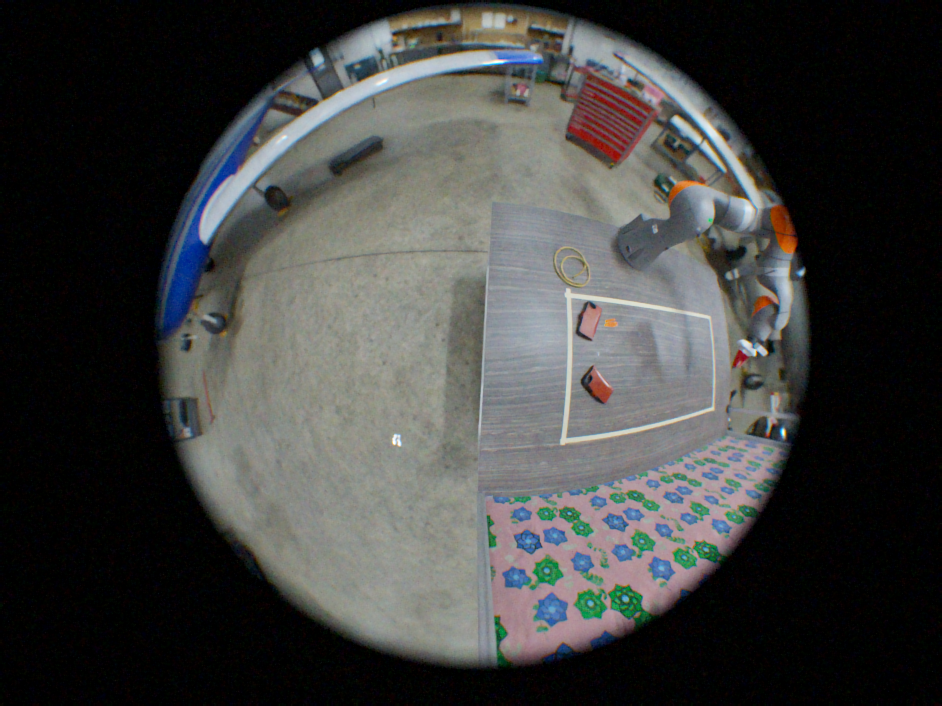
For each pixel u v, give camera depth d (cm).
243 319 137.4
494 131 187.7
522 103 213.8
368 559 103.5
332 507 112.9
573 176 175.2
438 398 134.8
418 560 107.9
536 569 24.7
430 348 140.1
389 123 194.2
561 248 69.2
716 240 166.7
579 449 58.7
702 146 130.8
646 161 201.5
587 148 191.0
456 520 118.6
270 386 128.3
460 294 146.9
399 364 137.6
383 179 167.4
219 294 141.2
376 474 122.8
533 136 188.6
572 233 71.8
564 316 65.9
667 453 57.8
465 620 88.3
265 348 133.9
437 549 111.8
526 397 61.4
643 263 66.0
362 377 135.0
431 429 131.1
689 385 63.0
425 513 118.8
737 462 33.0
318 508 110.9
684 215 36.5
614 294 68.1
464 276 149.2
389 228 155.6
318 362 135.0
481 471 57.0
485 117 196.3
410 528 115.1
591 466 57.6
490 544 33.6
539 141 186.5
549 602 15.7
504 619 13.1
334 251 151.4
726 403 61.6
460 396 135.6
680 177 206.9
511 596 18.2
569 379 62.5
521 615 13.7
